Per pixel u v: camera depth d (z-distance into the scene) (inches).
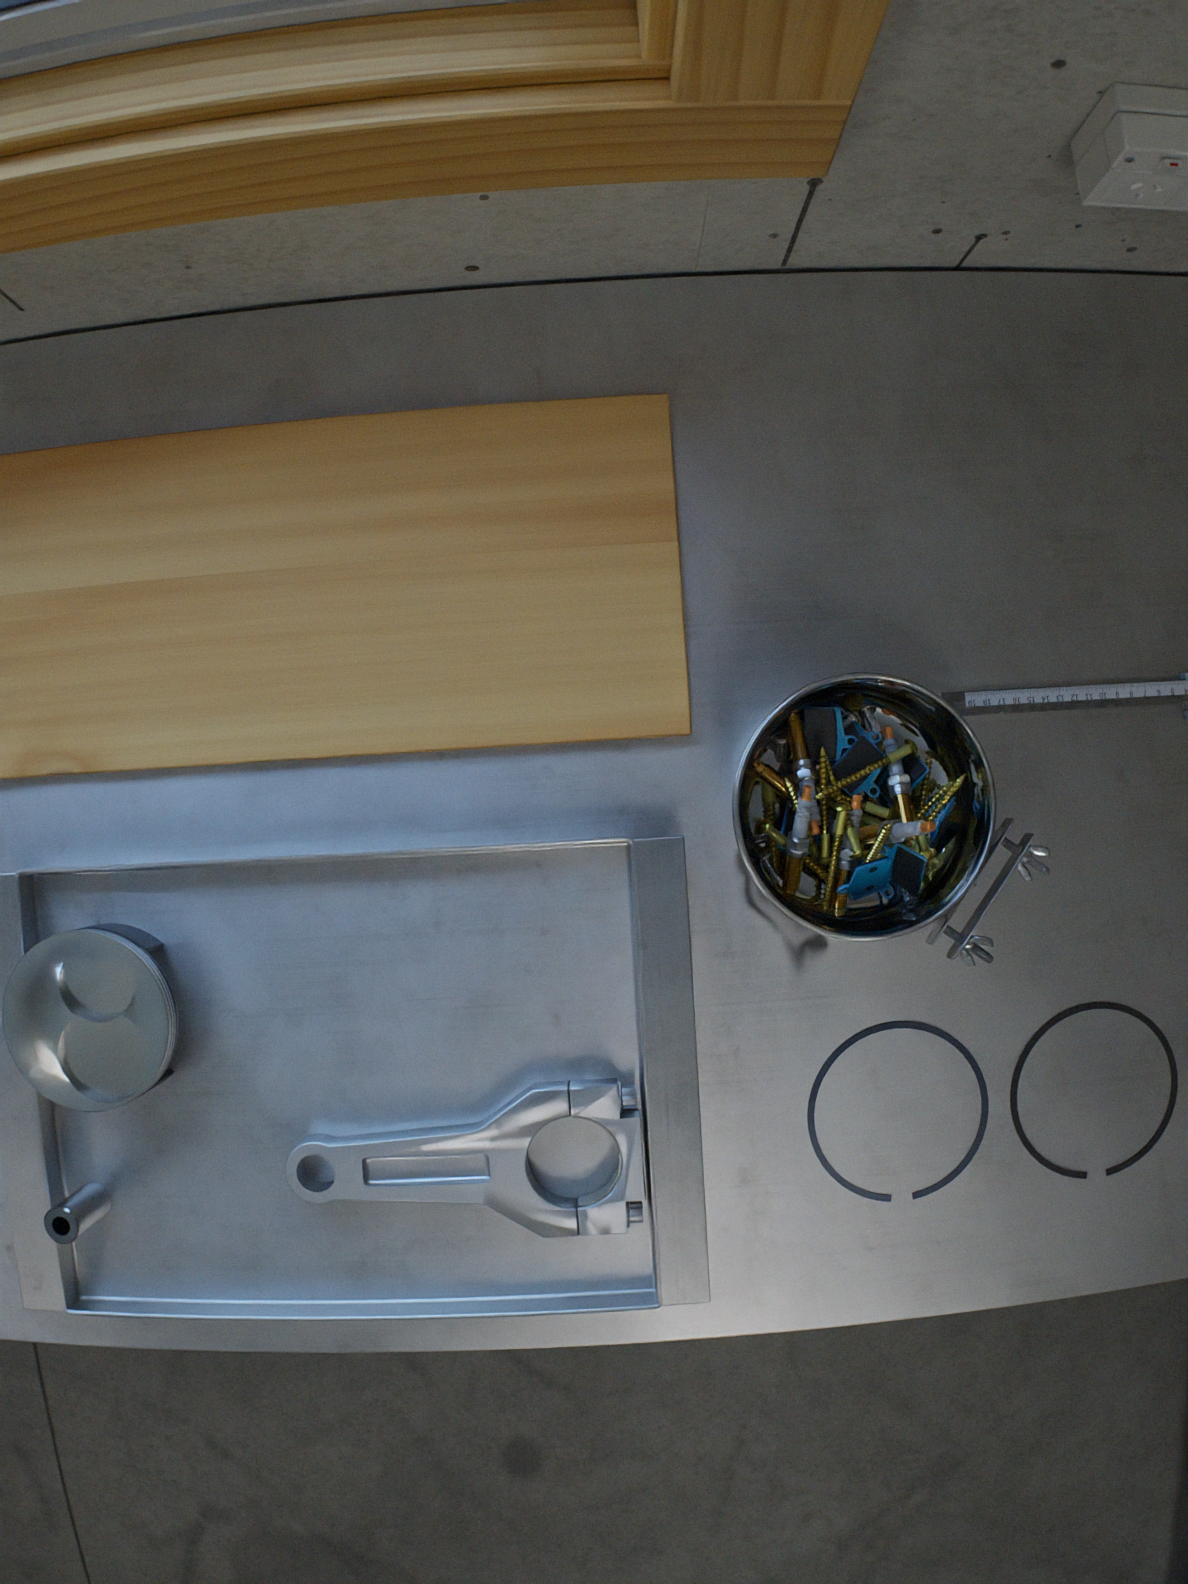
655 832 34.46
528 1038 34.11
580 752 34.51
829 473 34.80
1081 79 24.57
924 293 34.99
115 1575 68.89
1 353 34.78
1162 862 34.52
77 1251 33.81
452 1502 69.30
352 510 34.21
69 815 34.37
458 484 34.25
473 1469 69.38
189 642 34.07
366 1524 69.20
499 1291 33.87
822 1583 69.24
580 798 34.48
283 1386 69.47
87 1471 69.14
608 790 34.49
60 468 34.20
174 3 22.83
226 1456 69.28
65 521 34.15
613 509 34.25
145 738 33.98
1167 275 35.62
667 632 34.16
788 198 30.70
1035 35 22.90
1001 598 34.72
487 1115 34.03
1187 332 35.03
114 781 34.41
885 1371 69.73
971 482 34.82
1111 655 34.70
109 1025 31.64
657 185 29.72
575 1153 34.01
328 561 34.16
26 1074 31.63
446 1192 32.97
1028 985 34.39
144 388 34.76
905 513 34.78
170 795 34.40
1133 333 35.01
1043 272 35.07
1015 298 35.01
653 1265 33.90
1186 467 34.89
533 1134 33.04
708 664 34.61
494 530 34.22
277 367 34.80
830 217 31.88
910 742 33.21
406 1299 33.84
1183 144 24.46
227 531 34.17
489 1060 34.08
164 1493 69.15
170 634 34.07
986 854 31.84
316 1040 34.06
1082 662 34.68
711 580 34.68
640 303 34.92
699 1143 33.03
